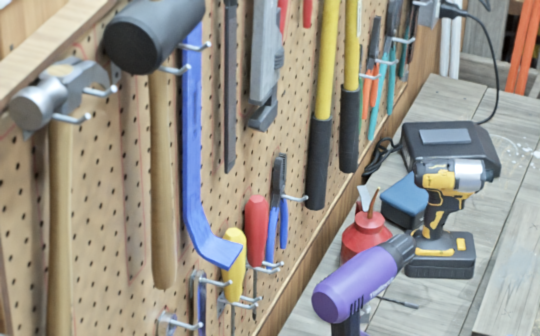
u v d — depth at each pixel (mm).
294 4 1629
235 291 1613
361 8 1949
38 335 1153
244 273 1610
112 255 1269
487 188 2339
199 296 1511
